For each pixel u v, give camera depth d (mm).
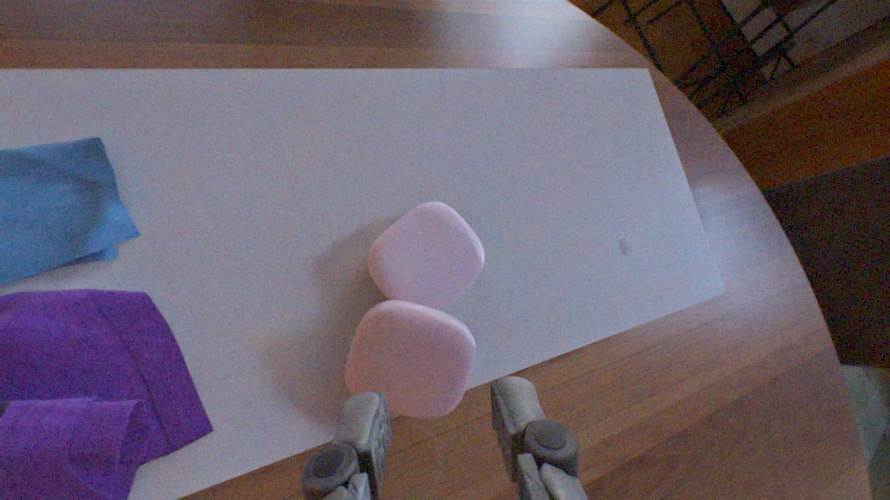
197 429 225
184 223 248
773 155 937
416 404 246
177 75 267
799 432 408
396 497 257
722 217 444
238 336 245
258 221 264
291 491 237
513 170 351
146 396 220
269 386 245
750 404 392
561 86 398
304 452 244
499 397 97
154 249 239
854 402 1629
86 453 197
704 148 461
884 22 1297
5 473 182
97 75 250
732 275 427
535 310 326
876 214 561
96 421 200
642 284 375
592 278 355
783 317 442
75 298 209
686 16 1846
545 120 379
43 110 235
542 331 324
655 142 430
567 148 381
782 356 426
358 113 310
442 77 347
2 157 216
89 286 224
